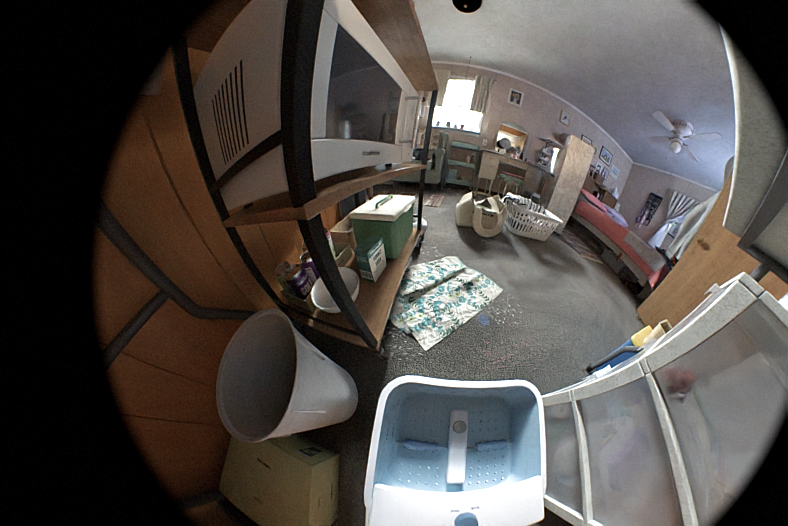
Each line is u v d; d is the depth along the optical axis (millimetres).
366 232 451
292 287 238
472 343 462
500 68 771
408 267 680
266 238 195
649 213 1134
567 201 1253
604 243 1376
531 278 778
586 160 875
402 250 577
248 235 131
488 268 777
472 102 1283
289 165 51
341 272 367
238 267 111
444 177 1884
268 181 61
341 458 110
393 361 372
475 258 825
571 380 357
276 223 222
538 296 678
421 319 482
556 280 811
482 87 1070
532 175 1788
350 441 159
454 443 190
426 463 153
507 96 1183
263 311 121
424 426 230
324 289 330
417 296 566
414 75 184
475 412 272
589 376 357
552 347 469
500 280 721
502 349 455
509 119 1482
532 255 984
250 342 89
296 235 320
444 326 491
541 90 956
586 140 1352
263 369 100
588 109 822
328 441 131
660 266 522
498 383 250
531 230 1152
